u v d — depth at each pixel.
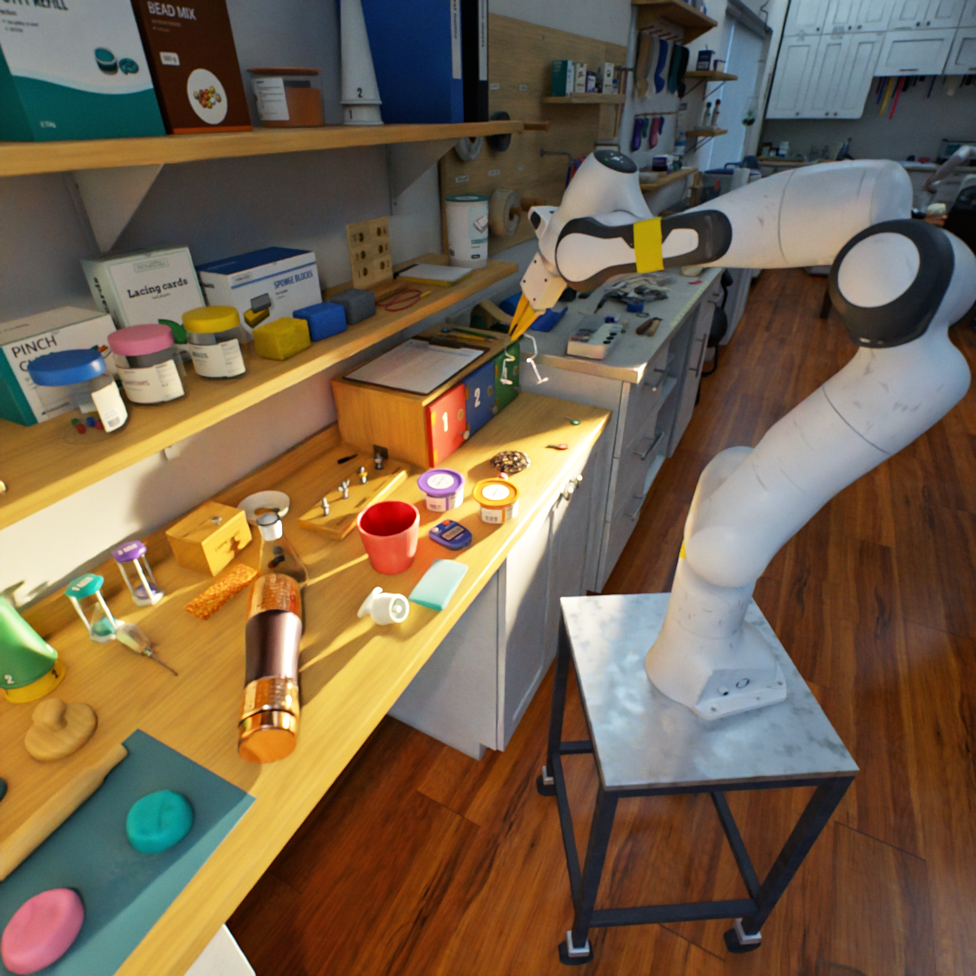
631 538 2.357
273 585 0.866
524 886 1.308
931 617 1.985
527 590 1.320
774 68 6.619
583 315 1.901
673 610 0.886
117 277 0.777
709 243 0.700
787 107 6.644
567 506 1.418
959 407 3.352
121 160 0.583
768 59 6.040
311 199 1.152
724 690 0.893
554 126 1.979
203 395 0.788
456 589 0.969
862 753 1.571
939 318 0.571
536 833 1.403
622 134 2.616
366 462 1.271
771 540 0.690
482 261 1.391
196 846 0.632
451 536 1.062
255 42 0.963
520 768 1.541
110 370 0.784
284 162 1.074
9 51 0.529
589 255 0.797
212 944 0.605
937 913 1.260
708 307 2.522
